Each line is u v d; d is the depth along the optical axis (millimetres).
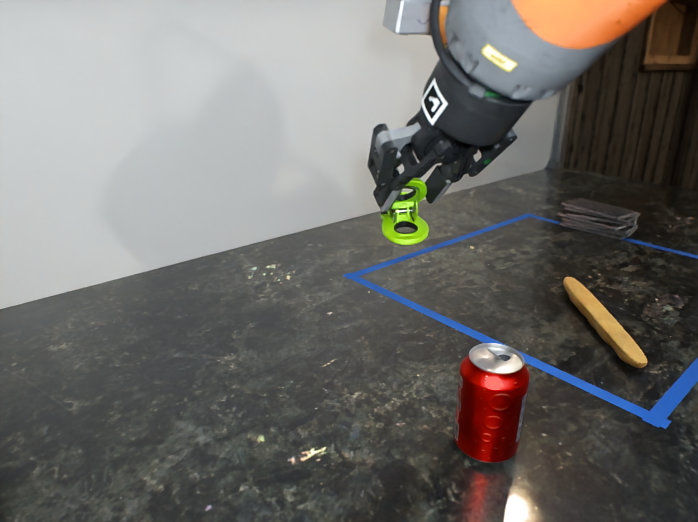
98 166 854
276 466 494
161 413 570
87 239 876
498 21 278
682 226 1189
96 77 813
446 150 395
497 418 464
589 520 429
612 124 2321
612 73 2194
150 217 938
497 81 308
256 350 695
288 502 453
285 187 1116
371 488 467
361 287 885
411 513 440
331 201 1213
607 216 1100
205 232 1021
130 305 827
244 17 945
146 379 632
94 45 797
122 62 832
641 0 242
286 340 720
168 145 922
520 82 303
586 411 565
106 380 631
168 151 925
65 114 799
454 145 410
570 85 1723
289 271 956
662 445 511
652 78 2471
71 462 498
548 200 1418
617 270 943
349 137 1193
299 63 1050
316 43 1062
